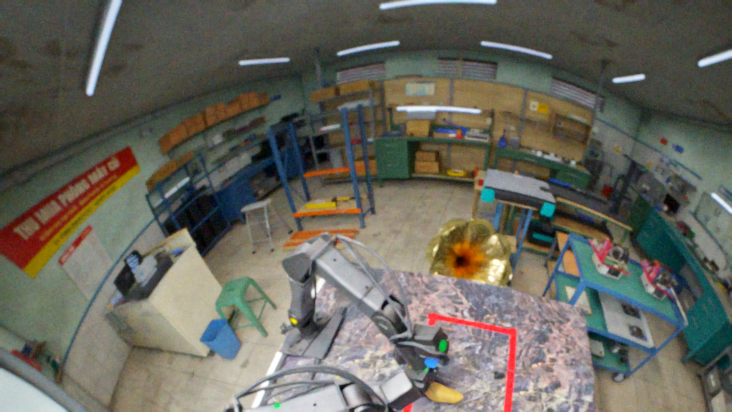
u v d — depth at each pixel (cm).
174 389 171.7
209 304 161.4
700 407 164.8
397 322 52.5
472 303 91.7
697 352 165.1
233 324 196.3
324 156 397.9
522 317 89.6
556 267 148.2
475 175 276.1
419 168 281.9
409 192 287.5
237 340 178.7
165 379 176.4
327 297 93.8
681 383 174.2
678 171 112.5
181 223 180.5
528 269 218.7
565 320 89.8
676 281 201.3
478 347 84.0
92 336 107.7
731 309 112.6
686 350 190.7
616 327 134.6
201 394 169.1
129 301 104.3
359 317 89.2
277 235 254.6
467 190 292.9
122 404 166.9
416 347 56.1
